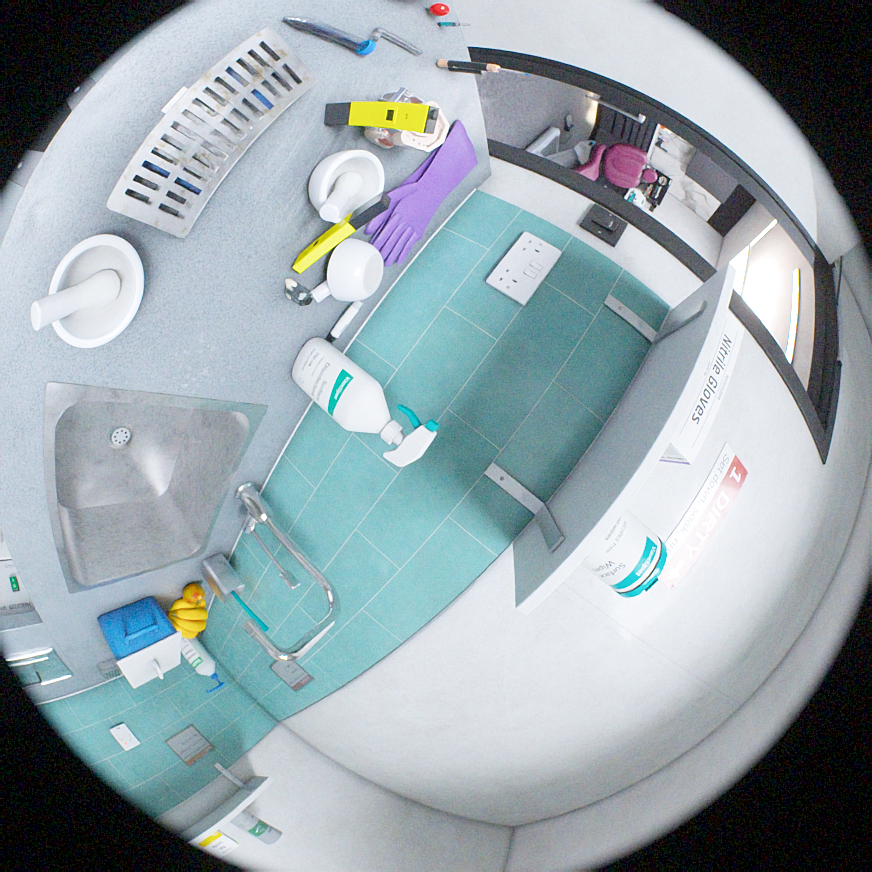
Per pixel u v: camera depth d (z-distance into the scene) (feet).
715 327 0.715
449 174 1.325
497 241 1.644
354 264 1.181
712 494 1.218
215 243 0.751
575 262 1.506
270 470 2.033
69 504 0.909
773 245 3.291
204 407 1.175
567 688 1.398
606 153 5.873
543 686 1.453
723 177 4.590
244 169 0.624
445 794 1.532
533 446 1.566
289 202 0.871
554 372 1.543
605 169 6.592
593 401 1.477
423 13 0.333
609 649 1.349
